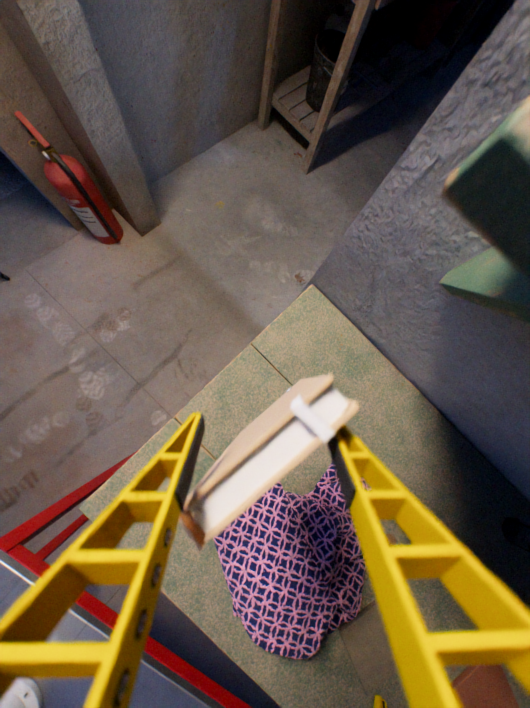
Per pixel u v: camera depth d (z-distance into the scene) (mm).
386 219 296
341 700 373
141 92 1049
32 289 1214
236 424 419
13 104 803
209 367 1306
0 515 1033
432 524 63
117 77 951
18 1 538
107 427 1167
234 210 1504
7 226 1243
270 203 1561
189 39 1032
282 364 453
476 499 477
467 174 75
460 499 470
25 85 791
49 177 934
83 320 1232
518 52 154
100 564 54
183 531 376
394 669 386
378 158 1806
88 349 1213
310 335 474
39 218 1280
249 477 86
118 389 1206
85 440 1141
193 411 409
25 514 1049
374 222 310
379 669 382
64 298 1234
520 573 466
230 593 352
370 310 437
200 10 985
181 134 1337
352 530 373
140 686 377
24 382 1137
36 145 847
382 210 292
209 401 417
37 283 1223
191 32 1019
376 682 378
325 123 1338
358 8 944
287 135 1687
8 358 1142
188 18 976
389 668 385
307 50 1541
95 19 796
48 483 1085
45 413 1130
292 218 1572
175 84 1125
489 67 166
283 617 330
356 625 387
